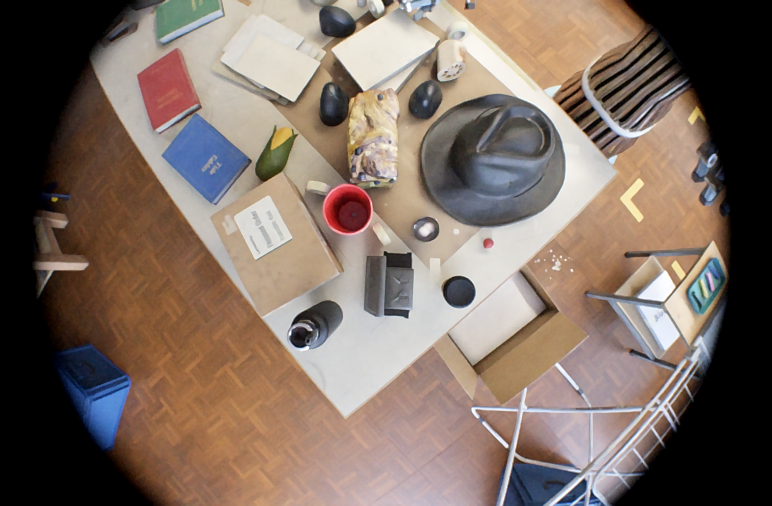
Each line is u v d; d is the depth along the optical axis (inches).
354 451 55.96
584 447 53.60
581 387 54.53
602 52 58.62
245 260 24.86
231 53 29.61
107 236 61.59
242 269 24.81
